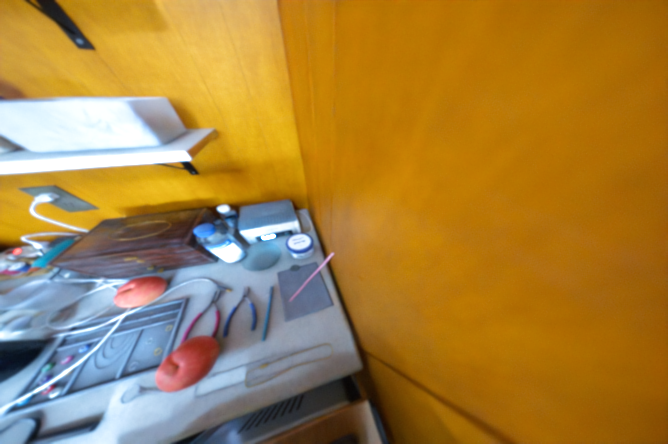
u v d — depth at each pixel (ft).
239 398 0.896
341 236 0.843
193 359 0.872
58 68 0.883
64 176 1.299
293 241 1.549
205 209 1.580
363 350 1.117
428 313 0.306
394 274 0.395
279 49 1.031
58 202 1.432
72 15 0.773
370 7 0.249
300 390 0.924
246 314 1.230
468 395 0.261
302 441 0.694
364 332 0.909
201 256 1.417
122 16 0.807
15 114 0.860
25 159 0.699
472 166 0.170
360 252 0.607
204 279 1.441
